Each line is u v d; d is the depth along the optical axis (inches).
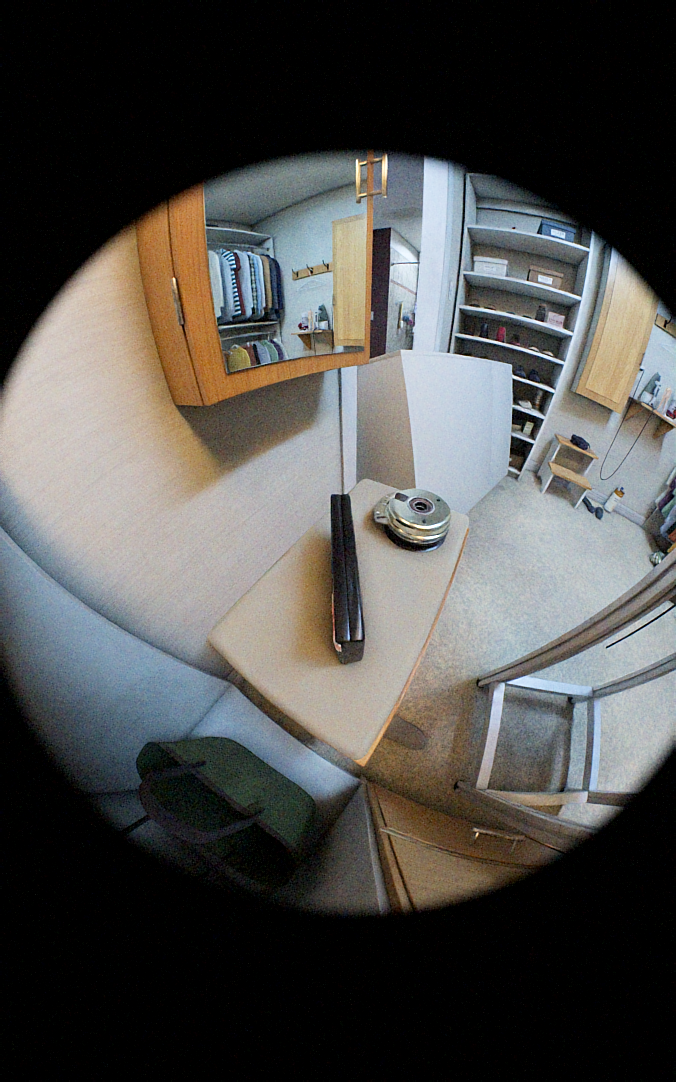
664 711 13.81
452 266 30.65
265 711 23.90
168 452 10.87
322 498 28.63
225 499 16.16
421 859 4.59
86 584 8.24
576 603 33.32
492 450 45.30
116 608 10.31
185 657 16.98
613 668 23.29
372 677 12.77
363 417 31.61
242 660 13.12
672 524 31.57
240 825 6.22
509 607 34.16
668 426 27.48
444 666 28.34
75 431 5.80
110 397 6.69
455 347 51.27
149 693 12.42
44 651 5.11
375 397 27.86
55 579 6.42
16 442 3.27
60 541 6.49
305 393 18.56
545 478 57.83
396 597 16.75
